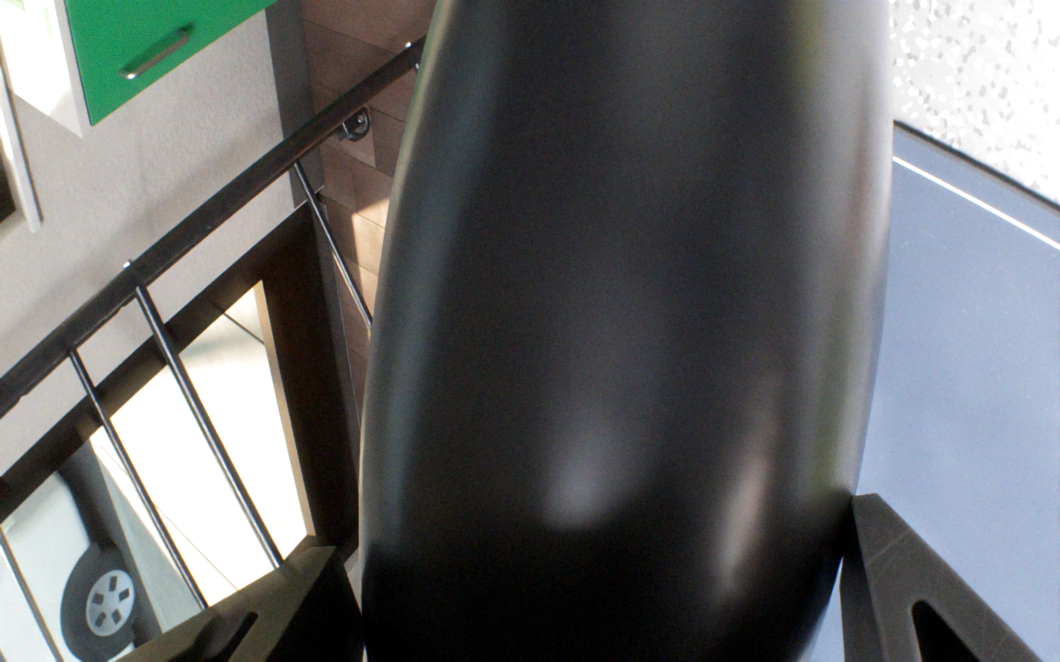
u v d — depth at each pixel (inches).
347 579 5.34
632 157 4.08
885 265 4.80
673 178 4.06
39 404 67.00
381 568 4.80
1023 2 10.47
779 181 4.14
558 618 4.18
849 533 4.88
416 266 4.64
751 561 4.23
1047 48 10.49
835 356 4.36
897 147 12.47
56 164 63.02
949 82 11.65
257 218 82.58
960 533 14.42
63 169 63.69
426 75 4.93
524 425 4.18
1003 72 11.06
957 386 13.38
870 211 4.51
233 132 77.33
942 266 12.75
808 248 4.20
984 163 11.78
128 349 73.71
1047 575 13.51
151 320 46.70
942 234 12.55
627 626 4.15
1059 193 11.17
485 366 4.28
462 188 4.43
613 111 4.11
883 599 4.35
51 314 66.05
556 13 4.26
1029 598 13.93
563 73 4.21
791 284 4.17
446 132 4.59
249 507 48.94
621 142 4.10
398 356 4.71
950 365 13.32
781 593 4.37
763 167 4.11
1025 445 12.93
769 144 4.12
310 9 78.87
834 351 4.35
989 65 11.15
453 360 4.39
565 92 4.19
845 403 4.48
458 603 4.38
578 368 4.11
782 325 4.16
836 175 4.29
